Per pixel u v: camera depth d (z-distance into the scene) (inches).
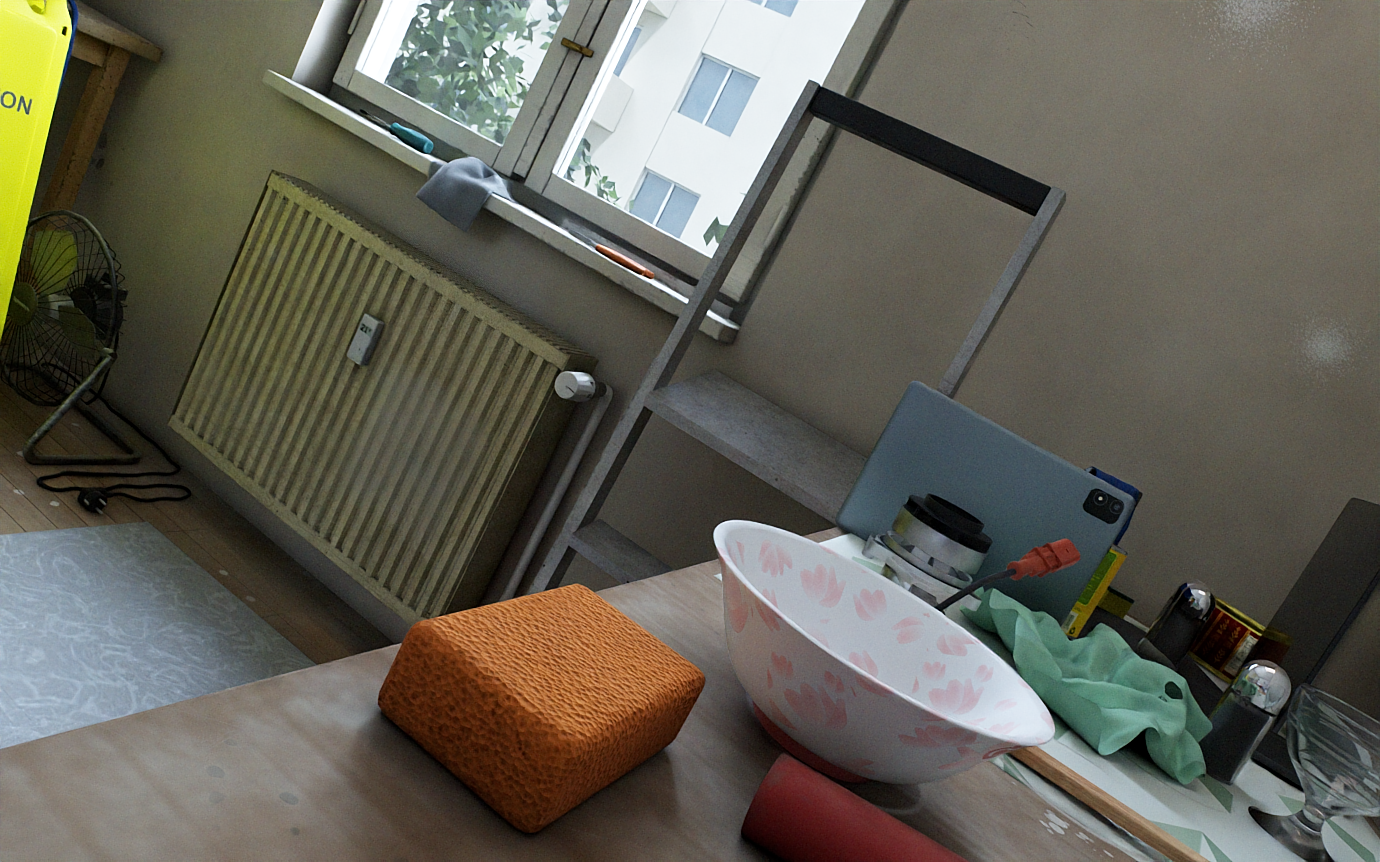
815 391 64.18
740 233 59.23
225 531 80.17
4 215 68.26
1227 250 54.84
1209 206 55.26
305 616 74.40
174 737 10.13
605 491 61.82
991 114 60.18
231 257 85.34
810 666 15.13
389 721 12.25
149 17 90.51
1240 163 54.68
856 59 66.46
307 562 80.94
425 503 70.08
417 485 70.44
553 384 66.06
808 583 20.36
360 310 72.63
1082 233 57.93
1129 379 56.72
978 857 16.87
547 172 75.93
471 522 68.58
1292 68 53.75
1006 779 21.11
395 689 12.06
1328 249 52.87
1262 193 54.21
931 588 26.57
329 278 73.91
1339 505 52.37
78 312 76.94
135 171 90.63
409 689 11.98
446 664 11.79
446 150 81.74
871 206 63.02
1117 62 57.37
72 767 9.10
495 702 11.50
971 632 32.22
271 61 84.13
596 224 74.12
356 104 85.77
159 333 88.71
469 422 68.57
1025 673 28.03
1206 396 55.09
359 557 72.06
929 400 36.33
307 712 11.61
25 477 72.70
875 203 62.92
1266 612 53.62
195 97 87.73
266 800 9.96
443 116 80.05
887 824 13.20
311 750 11.02
